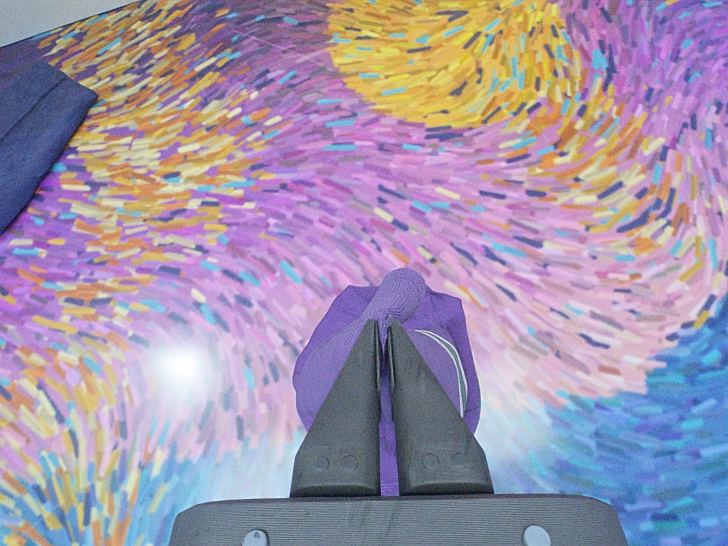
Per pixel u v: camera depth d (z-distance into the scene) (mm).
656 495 356
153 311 428
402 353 159
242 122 495
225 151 484
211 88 513
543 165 460
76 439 392
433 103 492
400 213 450
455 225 443
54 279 444
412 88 500
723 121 469
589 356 395
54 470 384
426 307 405
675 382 384
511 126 477
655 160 457
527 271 424
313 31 534
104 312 430
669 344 395
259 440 385
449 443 122
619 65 498
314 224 450
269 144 484
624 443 370
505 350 401
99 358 415
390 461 340
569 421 378
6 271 449
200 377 405
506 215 444
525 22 525
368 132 483
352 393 142
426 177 462
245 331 417
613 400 382
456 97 493
